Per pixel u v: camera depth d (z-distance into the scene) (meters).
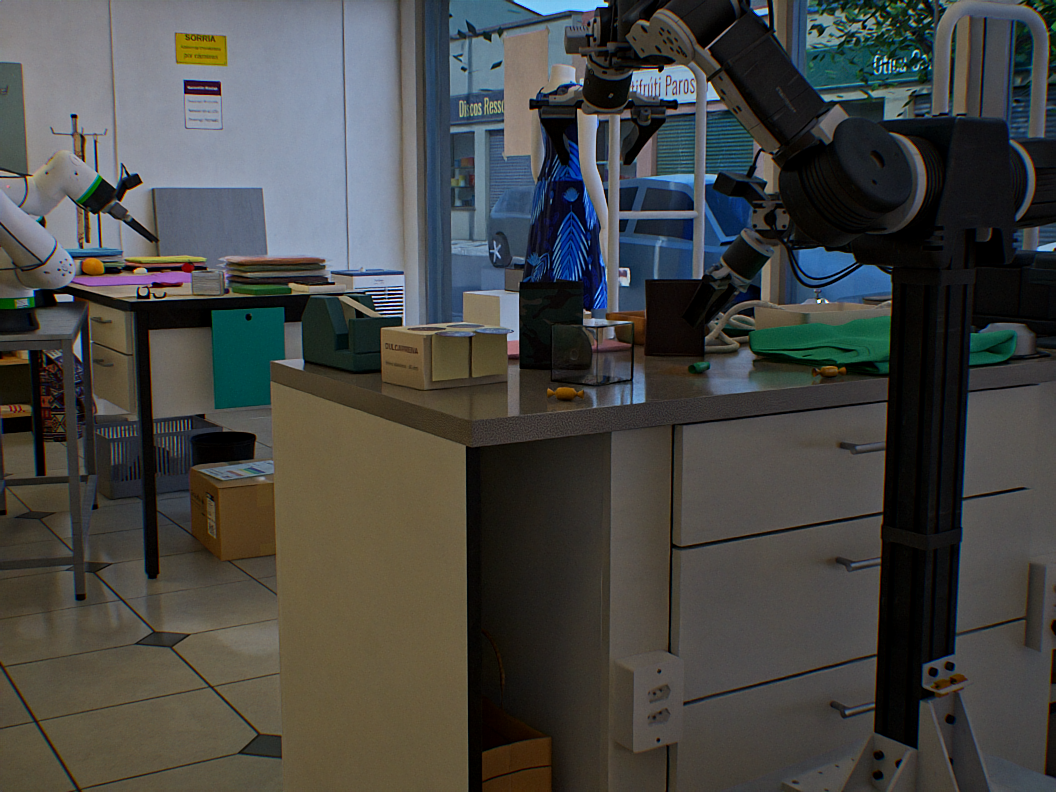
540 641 1.729
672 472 1.658
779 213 1.855
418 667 1.576
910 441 1.435
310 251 7.485
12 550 4.354
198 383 4.051
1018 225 1.496
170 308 3.922
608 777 1.617
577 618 1.648
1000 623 1.956
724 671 1.670
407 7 7.502
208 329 4.045
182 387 4.026
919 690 1.456
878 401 1.765
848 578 1.765
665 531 1.614
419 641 1.568
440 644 1.521
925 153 1.332
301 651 1.907
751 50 1.271
